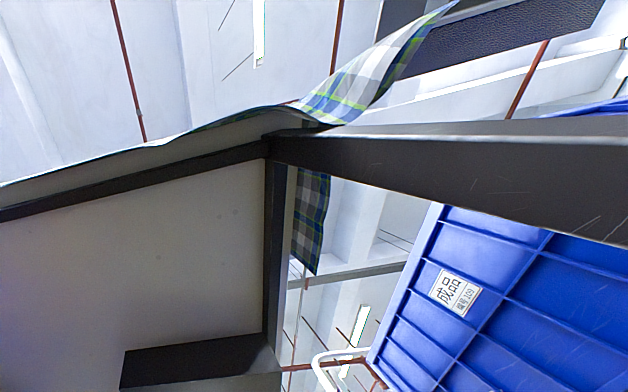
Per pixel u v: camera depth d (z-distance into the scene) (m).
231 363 0.540
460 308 0.394
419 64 0.408
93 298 0.599
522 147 0.105
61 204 0.421
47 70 2.591
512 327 0.333
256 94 2.663
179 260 0.528
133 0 2.278
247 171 0.418
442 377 0.441
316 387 5.284
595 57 2.093
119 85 2.649
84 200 0.416
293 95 2.659
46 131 2.820
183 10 2.037
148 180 0.394
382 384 3.210
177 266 0.537
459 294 0.391
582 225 0.093
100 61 2.537
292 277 3.597
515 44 0.391
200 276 0.551
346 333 4.833
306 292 4.255
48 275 0.561
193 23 2.081
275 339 0.610
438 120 2.383
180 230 0.486
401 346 0.527
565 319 0.284
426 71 0.413
